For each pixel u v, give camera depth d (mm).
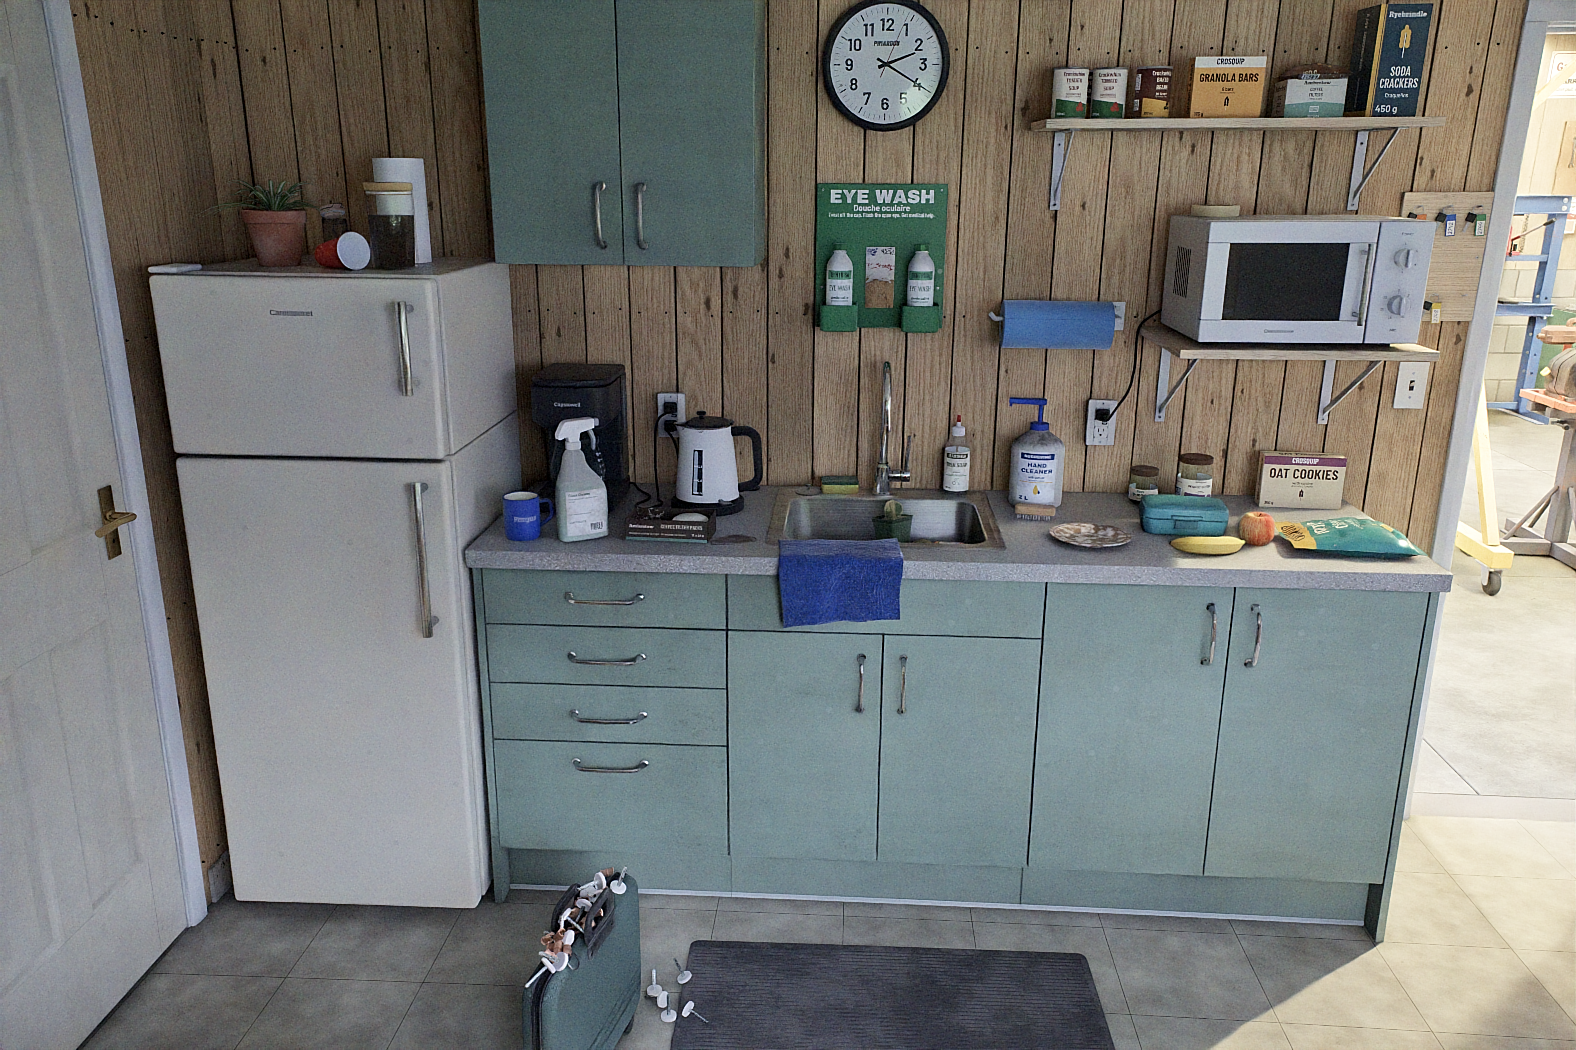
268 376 2543
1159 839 2816
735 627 2733
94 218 2450
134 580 2631
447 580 2648
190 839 2850
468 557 2683
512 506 2719
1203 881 2912
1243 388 3090
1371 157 2920
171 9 2735
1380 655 2658
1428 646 2645
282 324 2510
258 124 3060
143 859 2703
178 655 2805
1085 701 2731
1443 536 3151
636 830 2895
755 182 2759
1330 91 2748
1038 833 2831
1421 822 3374
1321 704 2698
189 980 2702
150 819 2715
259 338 2521
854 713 2775
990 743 2775
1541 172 8705
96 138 2476
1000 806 2818
